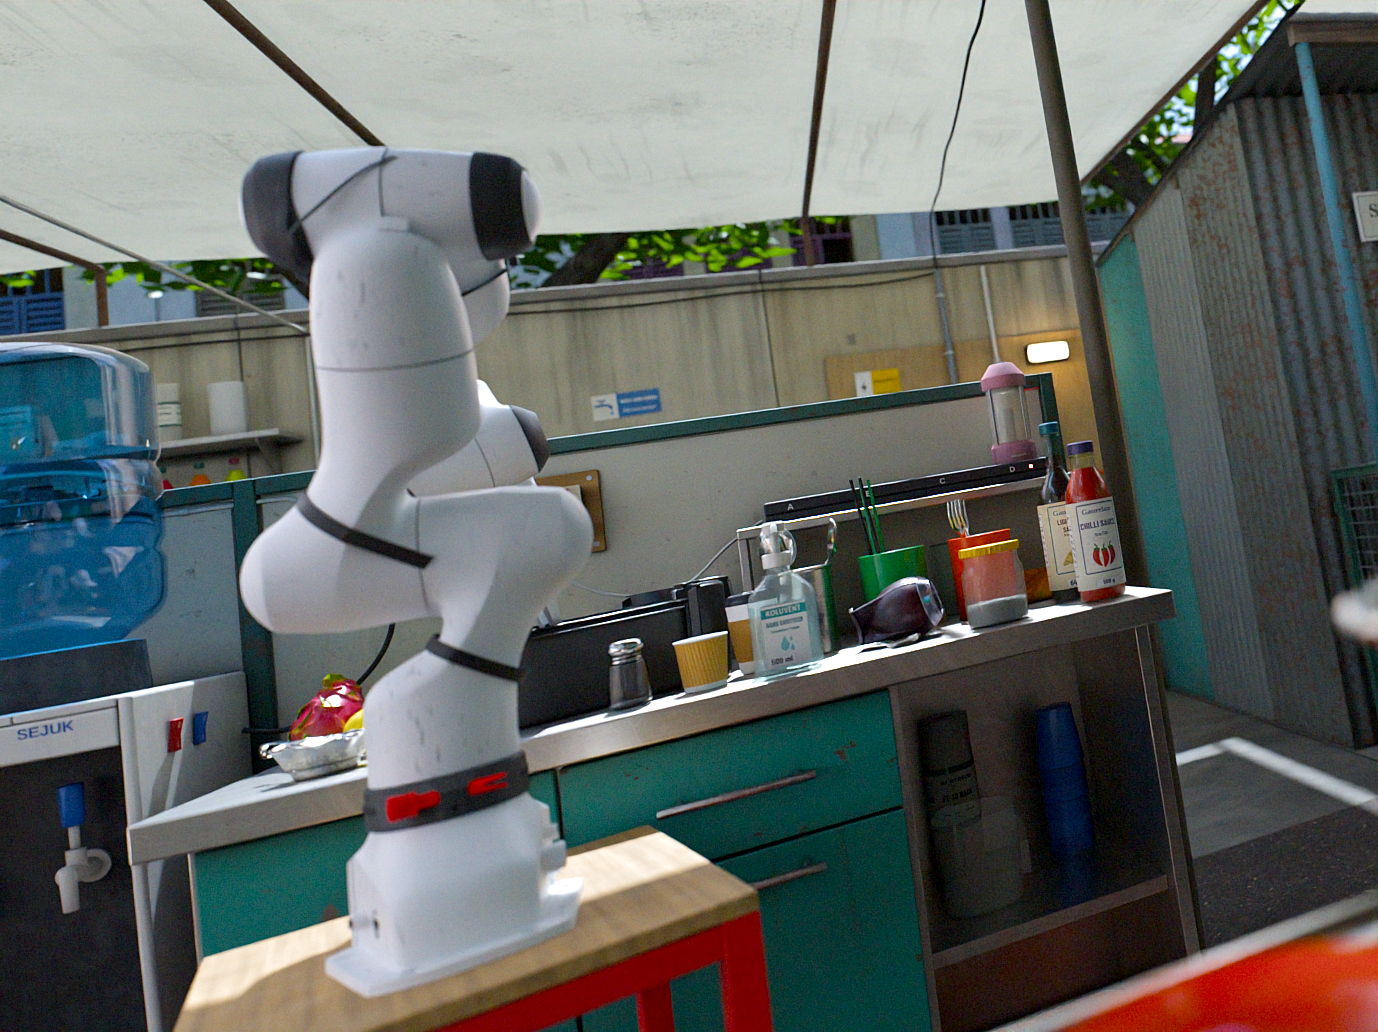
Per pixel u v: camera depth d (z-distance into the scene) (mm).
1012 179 5370
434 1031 834
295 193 999
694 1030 1335
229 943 1195
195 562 1629
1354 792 3395
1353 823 3117
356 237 983
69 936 1351
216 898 1198
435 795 981
